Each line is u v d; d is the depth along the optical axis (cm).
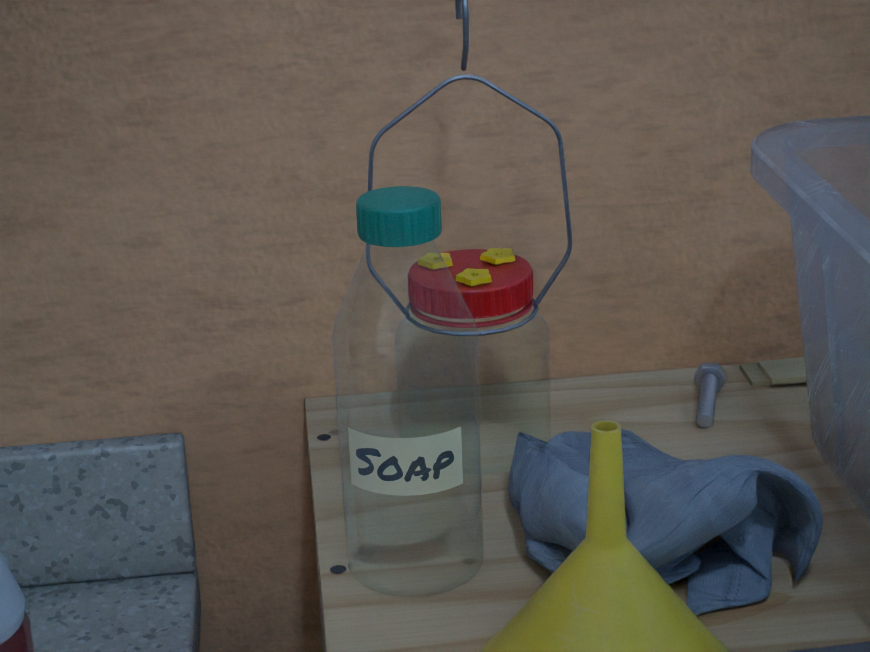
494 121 97.5
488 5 94.9
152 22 93.3
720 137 99.3
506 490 90.3
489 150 98.1
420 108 96.8
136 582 103.6
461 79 87.6
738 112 98.9
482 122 97.5
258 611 108.0
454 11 94.9
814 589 79.7
